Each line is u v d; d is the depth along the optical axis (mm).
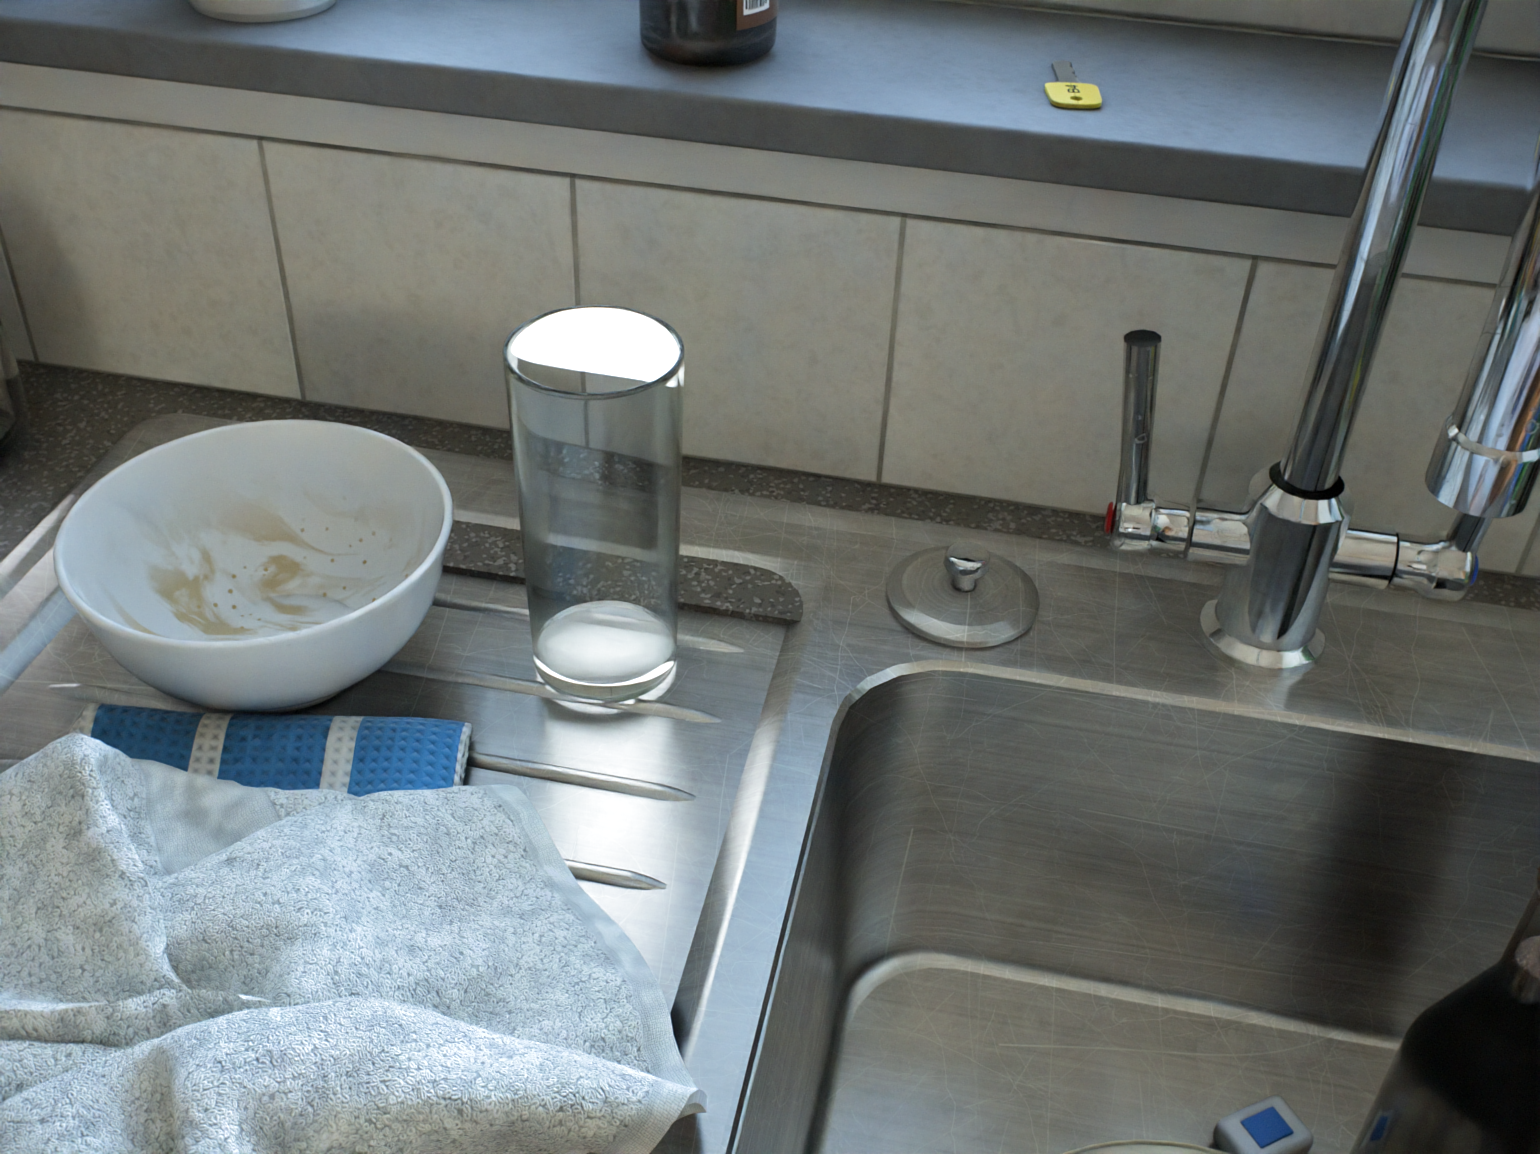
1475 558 631
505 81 654
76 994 492
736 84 651
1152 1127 679
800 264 698
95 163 740
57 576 575
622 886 560
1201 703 643
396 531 665
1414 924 682
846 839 673
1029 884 713
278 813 549
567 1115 435
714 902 552
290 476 672
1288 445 616
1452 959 689
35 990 493
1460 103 665
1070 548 719
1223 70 686
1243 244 658
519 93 656
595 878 561
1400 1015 712
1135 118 638
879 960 739
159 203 746
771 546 715
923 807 698
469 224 719
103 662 645
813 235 689
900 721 667
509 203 709
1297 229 650
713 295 716
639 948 539
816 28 710
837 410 740
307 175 721
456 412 785
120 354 806
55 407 789
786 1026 557
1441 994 701
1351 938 693
